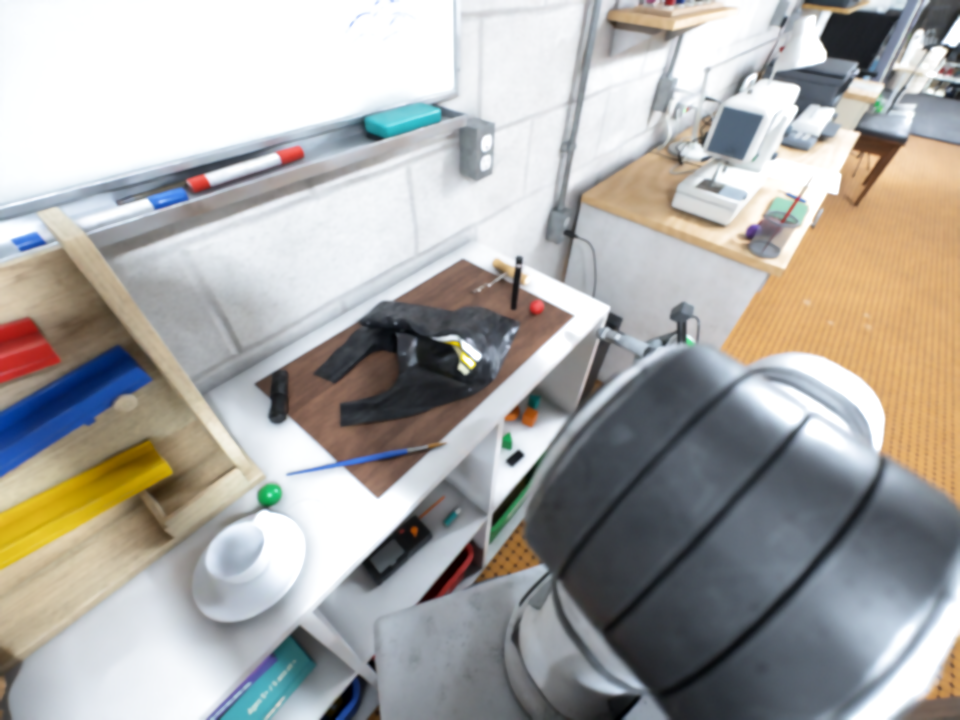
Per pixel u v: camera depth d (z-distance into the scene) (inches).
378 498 22.25
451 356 29.27
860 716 3.31
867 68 142.98
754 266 44.88
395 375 28.31
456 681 18.56
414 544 34.07
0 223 16.15
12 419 14.86
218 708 24.73
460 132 33.01
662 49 54.20
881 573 3.44
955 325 85.96
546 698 11.73
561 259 61.75
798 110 82.78
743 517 3.87
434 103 29.82
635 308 57.77
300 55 21.10
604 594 4.55
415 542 34.18
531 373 29.21
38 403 15.24
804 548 3.65
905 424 66.95
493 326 31.18
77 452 17.37
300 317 29.73
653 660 4.25
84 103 16.08
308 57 21.44
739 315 49.16
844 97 91.14
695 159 62.82
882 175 142.78
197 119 19.08
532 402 44.74
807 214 52.51
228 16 18.17
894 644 3.23
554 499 4.86
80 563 18.84
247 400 26.29
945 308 89.98
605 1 39.72
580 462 4.67
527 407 43.80
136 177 18.26
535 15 33.41
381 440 24.73
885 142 112.53
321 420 25.47
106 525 19.96
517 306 34.19
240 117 20.37
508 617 20.39
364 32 23.03
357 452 24.09
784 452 4.13
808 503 3.82
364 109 25.23
